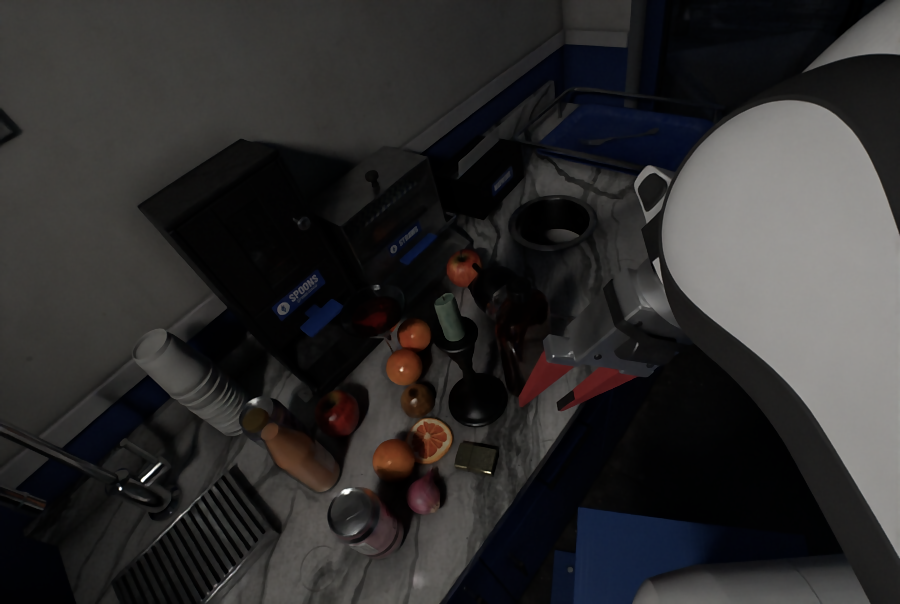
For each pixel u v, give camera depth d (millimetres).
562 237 1148
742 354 123
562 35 1172
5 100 444
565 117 1182
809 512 1191
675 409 1486
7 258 500
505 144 971
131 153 560
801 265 103
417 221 830
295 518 612
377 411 700
